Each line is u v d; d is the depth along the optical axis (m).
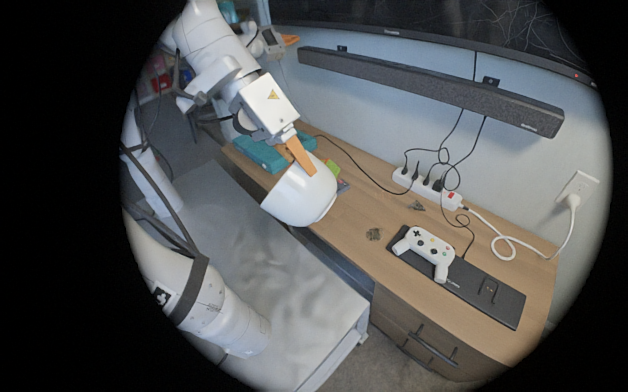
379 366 0.757
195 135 1.866
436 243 0.542
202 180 0.780
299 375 0.366
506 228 0.627
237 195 0.729
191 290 0.196
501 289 0.477
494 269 0.529
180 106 0.212
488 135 0.576
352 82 0.786
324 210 0.354
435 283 0.505
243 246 0.583
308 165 0.319
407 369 0.747
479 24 0.387
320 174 0.345
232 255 0.560
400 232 0.601
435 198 0.690
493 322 0.431
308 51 0.736
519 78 0.458
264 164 0.767
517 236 0.604
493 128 0.558
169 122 2.242
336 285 0.515
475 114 0.570
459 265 0.528
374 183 0.767
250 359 0.379
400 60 0.625
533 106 0.413
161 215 0.631
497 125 0.547
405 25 0.480
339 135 1.001
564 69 0.333
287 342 0.413
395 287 0.498
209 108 2.460
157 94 2.900
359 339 0.689
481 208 0.688
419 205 0.684
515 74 0.459
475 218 0.657
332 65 0.702
